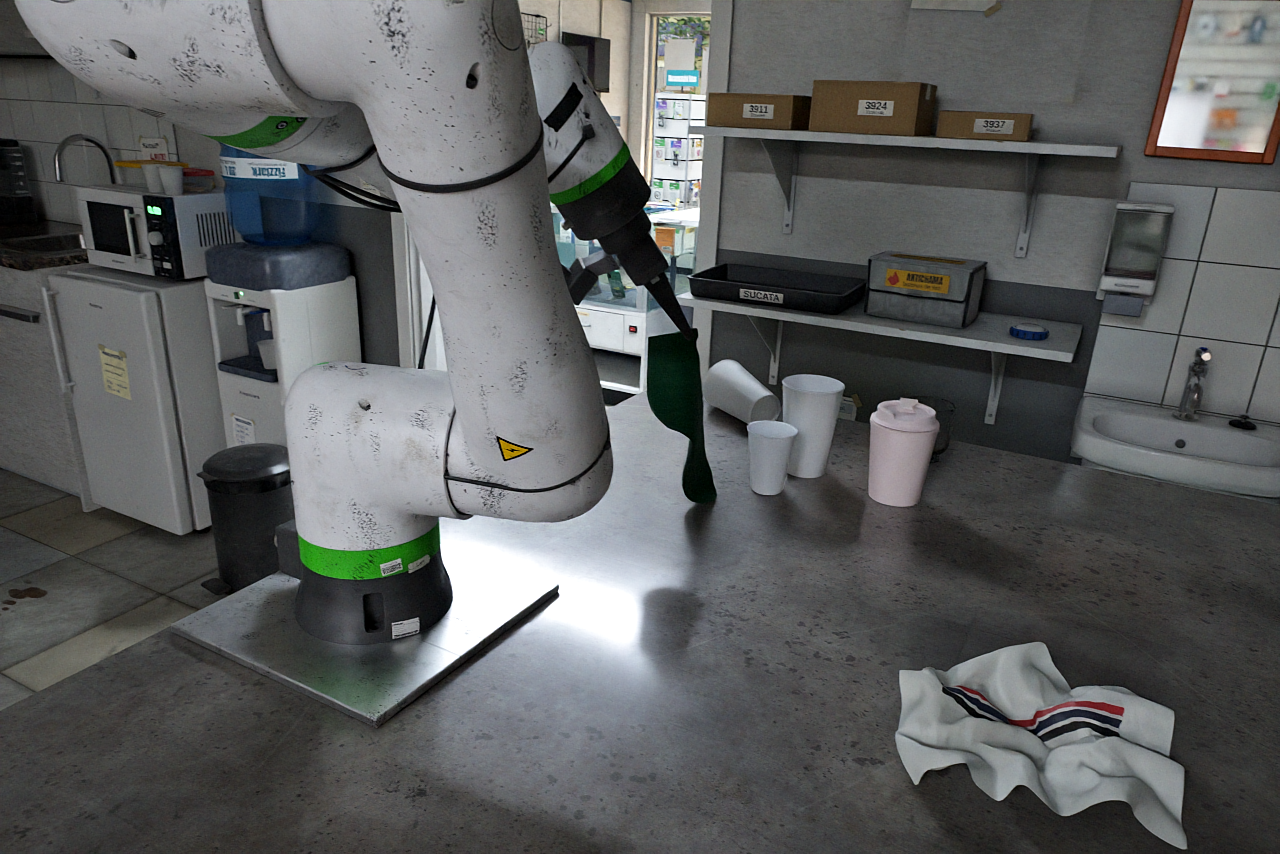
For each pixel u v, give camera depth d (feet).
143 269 9.072
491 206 1.801
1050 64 5.933
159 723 2.437
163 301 8.735
